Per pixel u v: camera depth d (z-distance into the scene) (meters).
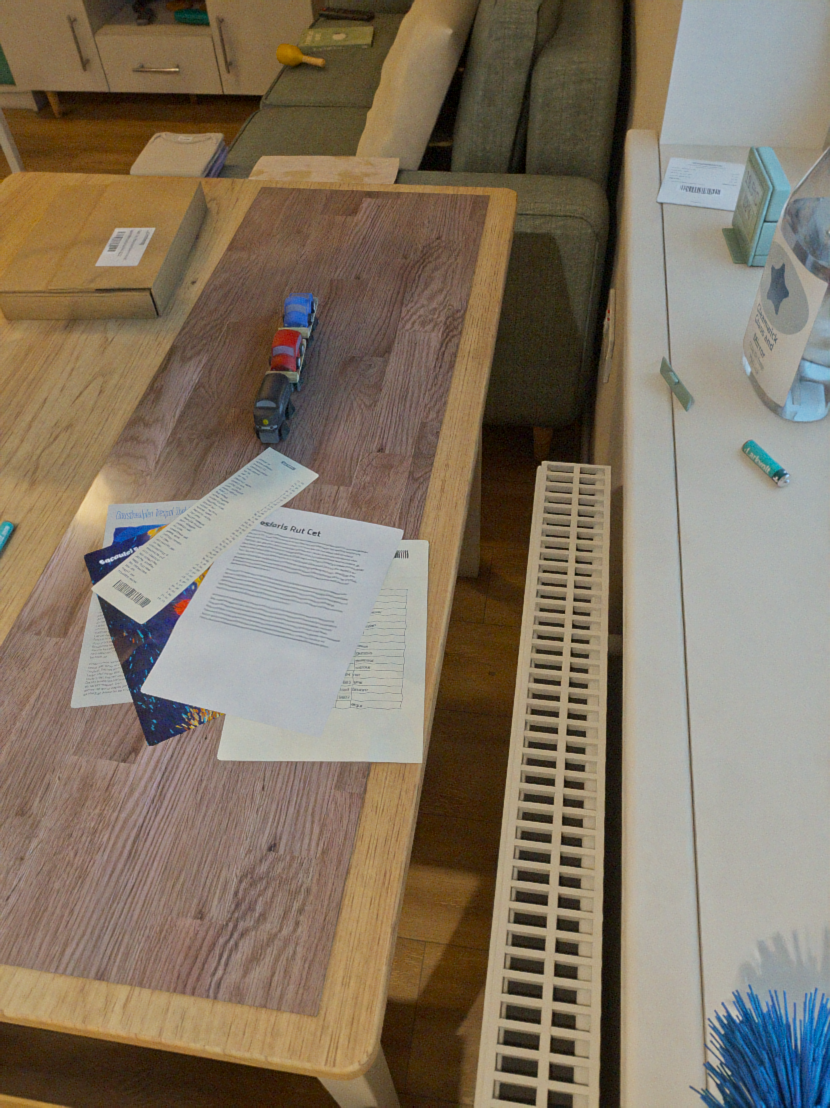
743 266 0.768
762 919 0.405
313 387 0.883
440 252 1.044
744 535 0.562
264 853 0.566
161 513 0.771
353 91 2.135
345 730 0.622
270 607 0.696
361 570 0.717
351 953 0.525
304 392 0.878
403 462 0.805
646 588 0.536
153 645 0.677
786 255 0.578
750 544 0.556
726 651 0.504
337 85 2.157
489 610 1.616
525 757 0.627
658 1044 0.373
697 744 0.466
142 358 0.931
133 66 2.922
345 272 1.023
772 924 0.404
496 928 0.549
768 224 0.732
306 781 0.598
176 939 0.532
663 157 0.910
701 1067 0.368
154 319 0.978
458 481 0.788
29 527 0.772
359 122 2.002
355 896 0.547
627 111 1.555
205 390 0.887
